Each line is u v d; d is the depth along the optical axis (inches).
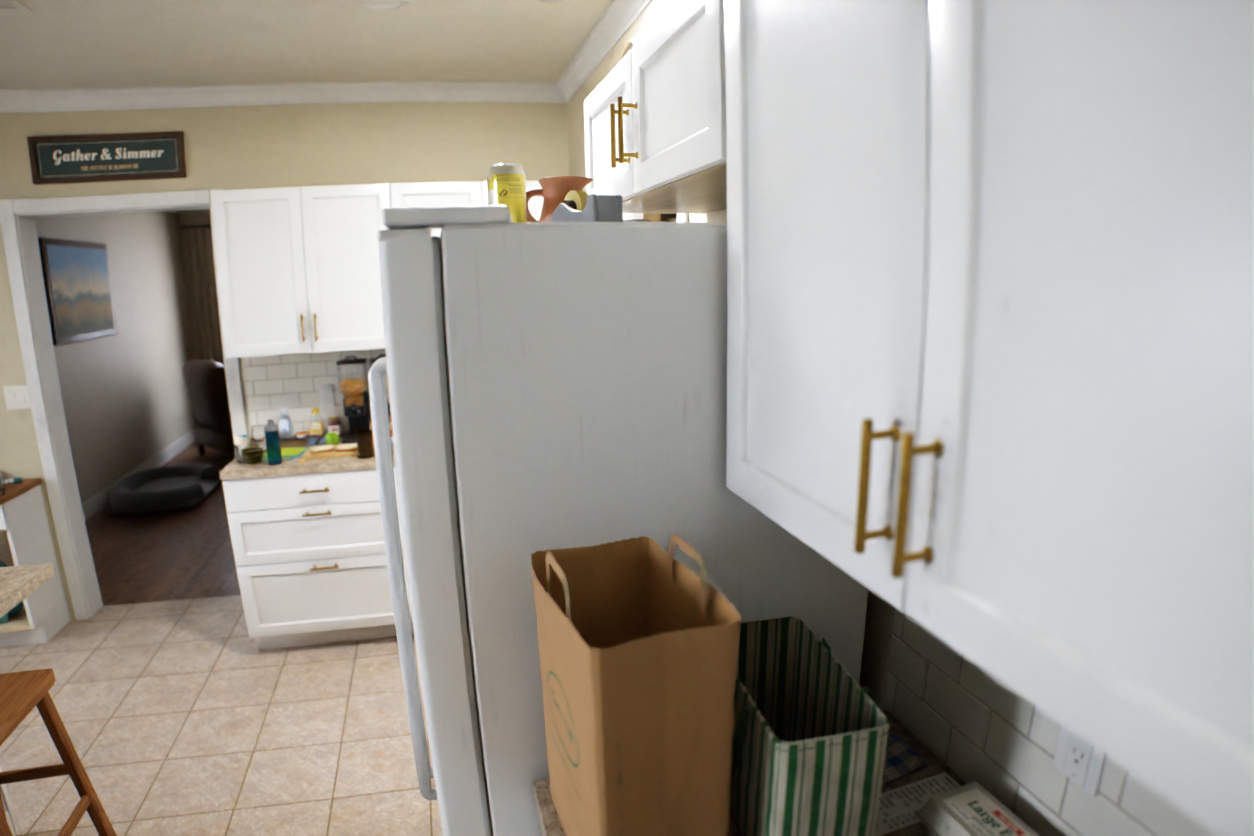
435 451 38.04
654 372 40.33
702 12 39.83
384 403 57.48
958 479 22.58
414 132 136.00
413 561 38.92
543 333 38.29
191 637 130.88
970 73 19.99
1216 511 14.24
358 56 113.68
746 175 36.39
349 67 119.46
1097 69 16.10
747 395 38.80
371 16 95.79
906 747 43.76
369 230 126.22
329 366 140.49
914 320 24.01
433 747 41.58
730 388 40.26
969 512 22.41
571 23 103.81
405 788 91.52
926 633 44.08
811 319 31.54
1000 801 37.52
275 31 98.18
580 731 31.12
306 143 131.11
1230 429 13.84
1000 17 18.89
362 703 111.39
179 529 191.74
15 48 94.71
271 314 124.56
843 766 32.20
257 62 111.78
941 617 23.55
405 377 36.87
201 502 216.63
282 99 127.70
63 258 192.00
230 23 93.18
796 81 30.64
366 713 108.66
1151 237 15.29
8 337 123.06
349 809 86.95
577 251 37.88
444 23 100.97
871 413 27.58
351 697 112.99
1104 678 17.04
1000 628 20.76
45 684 71.56
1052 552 19.02
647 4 88.13
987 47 19.55
